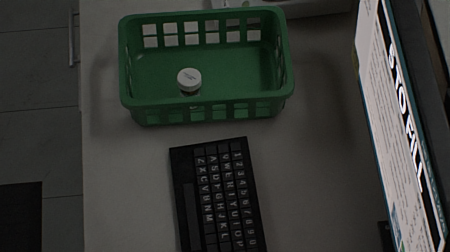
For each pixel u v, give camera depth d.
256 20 2.059
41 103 3.134
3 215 2.895
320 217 1.816
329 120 1.937
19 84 3.177
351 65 2.012
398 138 1.477
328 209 1.826
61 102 3.135
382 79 1.554
